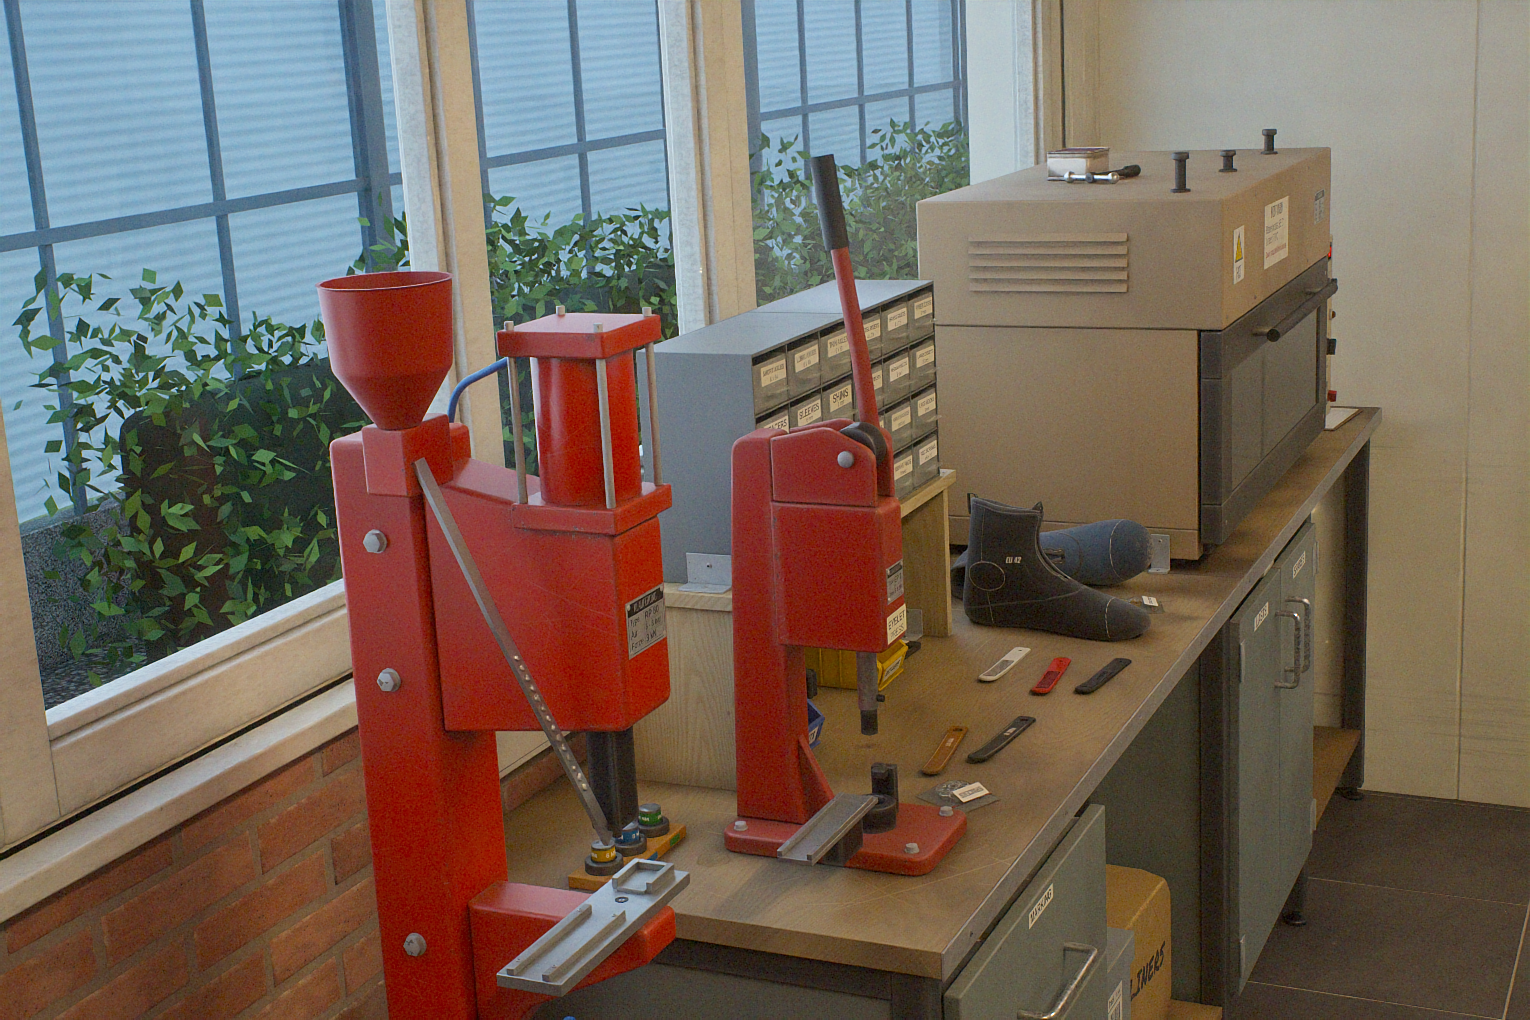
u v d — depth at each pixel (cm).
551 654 180.8
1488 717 461.1
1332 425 434.9
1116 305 328.7
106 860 182.2
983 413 342.9
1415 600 461.6
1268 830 362.8
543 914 190.0
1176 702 336.3
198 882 199.2
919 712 275.8
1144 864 345.5
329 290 167.2
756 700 233.0
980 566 308.4
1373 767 474.7
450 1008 194.2
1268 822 362.4
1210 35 450.8
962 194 345.7
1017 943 230.0
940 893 220.2
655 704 183.5
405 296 166.5
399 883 193.2
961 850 230.9
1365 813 463.5
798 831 218.7
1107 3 458.4
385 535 184.2
